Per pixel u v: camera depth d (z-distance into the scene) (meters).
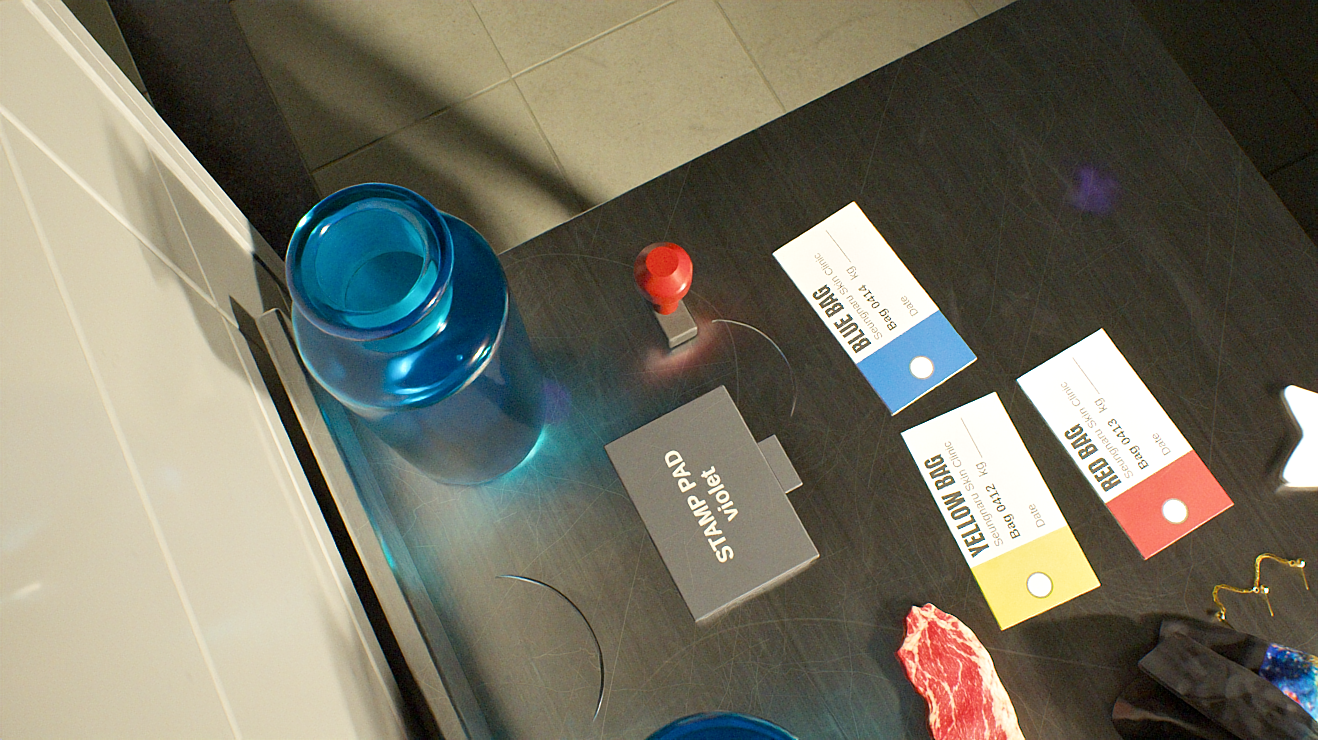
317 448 0.578
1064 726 0.584
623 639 0.605
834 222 0.664
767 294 0.655
